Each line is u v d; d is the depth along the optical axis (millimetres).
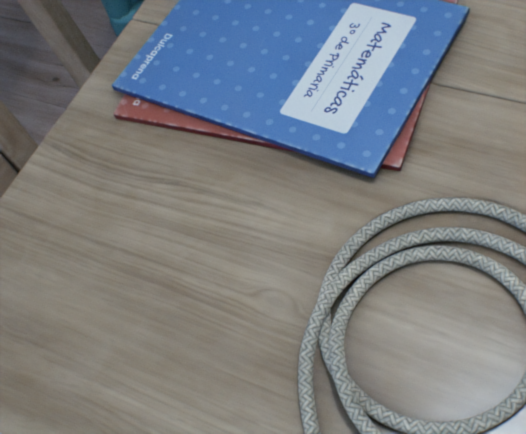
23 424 481
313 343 458
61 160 596
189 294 508
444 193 512
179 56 616
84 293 525
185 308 503
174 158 575
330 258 502
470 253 474
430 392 441
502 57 566
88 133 606
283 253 511
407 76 558
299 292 493
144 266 527
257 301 496
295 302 490
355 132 539
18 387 496
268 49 601
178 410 466
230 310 496
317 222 519
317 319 461
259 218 530
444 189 514
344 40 590
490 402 432
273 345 477
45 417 480
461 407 433
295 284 497
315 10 614
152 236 540
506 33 578
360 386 451
